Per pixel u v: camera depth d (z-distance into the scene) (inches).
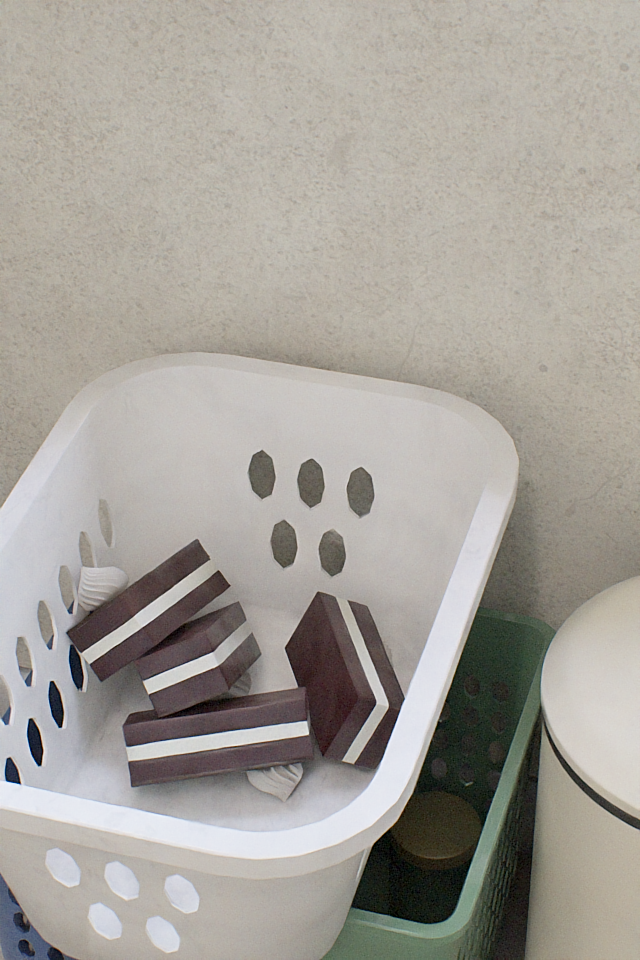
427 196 55.25
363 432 57.78
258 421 58.56
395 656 59.75
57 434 55.87
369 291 57.61
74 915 49.75
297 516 59.57
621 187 53.36
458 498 56.81
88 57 55.84
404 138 54.41
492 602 63.02
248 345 60.00
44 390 63.36
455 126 53.75
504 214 54.87
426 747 47.46
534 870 57.55
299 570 60.36
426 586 58.55
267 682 58.99
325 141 55.18
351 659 55.81
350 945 53.79
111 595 55.39
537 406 58.22
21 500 53.72
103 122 56.94
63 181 58.52
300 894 47.41
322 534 59.66
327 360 59.46
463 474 56.53
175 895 53.05
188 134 56.34
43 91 56.92
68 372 62.65
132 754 54.35
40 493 54.02
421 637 58.94
